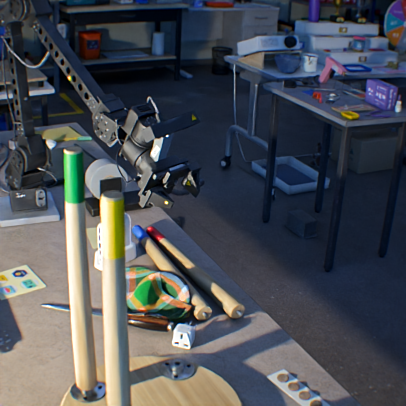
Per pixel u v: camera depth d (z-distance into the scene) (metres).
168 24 6.590
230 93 5.832
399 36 4.113
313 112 2.817
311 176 3.971
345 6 6.946
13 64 1.516
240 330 1.239
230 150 4.008
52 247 1.514
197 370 1.084
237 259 2.979
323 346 2.365
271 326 1.254
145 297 1.289
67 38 6.165
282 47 3.524
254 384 1.086
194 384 1.048
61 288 1.348
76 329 0.945
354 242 3.180
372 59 3.870
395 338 2.413
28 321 1.225
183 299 1.278
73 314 0.937
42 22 1.399
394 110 2.766
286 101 3.000
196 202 3.556
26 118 1.561
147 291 1.300
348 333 2.446
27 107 1.558
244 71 3.658
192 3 6.175
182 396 1.018
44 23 1.400
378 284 2.801
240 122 4.995
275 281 2.807
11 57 1.515
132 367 1.082
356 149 4.055
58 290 1.339
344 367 2.244
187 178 1.286
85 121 4.870
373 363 2.264
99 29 6.278
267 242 3.149
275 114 3.111
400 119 2.686
